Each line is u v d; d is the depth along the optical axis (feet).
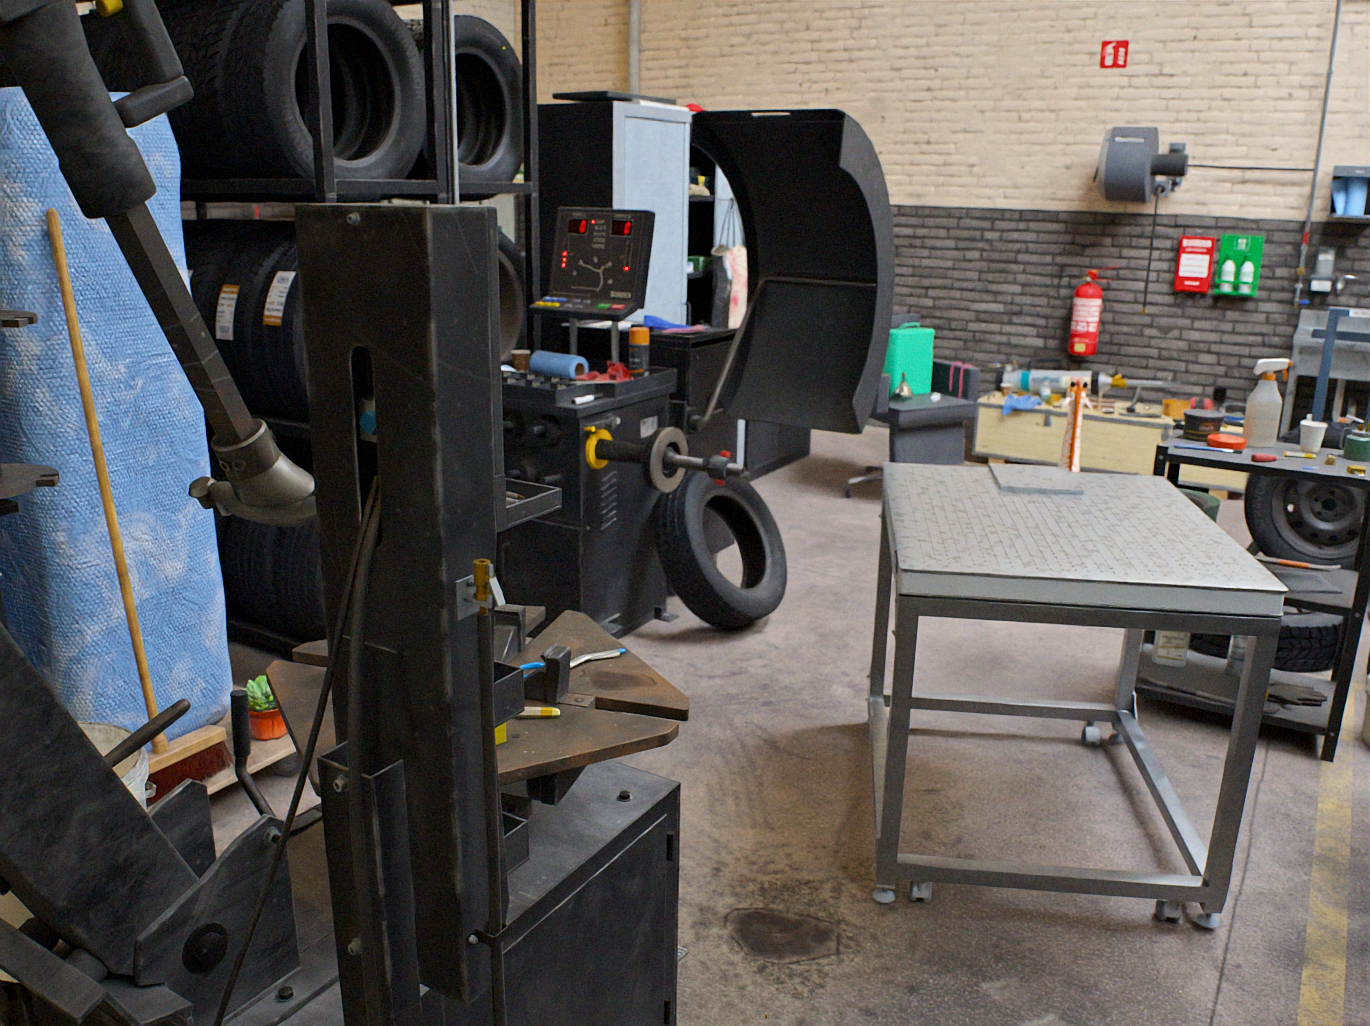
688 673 11.718
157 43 3.401
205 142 10.157
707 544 14.006
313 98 9.502
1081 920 7.766
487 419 3.347
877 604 10.204
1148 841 8.742
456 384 3.203
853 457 21.394
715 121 11.762
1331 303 19.105
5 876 3.502
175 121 10.232
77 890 3.473
